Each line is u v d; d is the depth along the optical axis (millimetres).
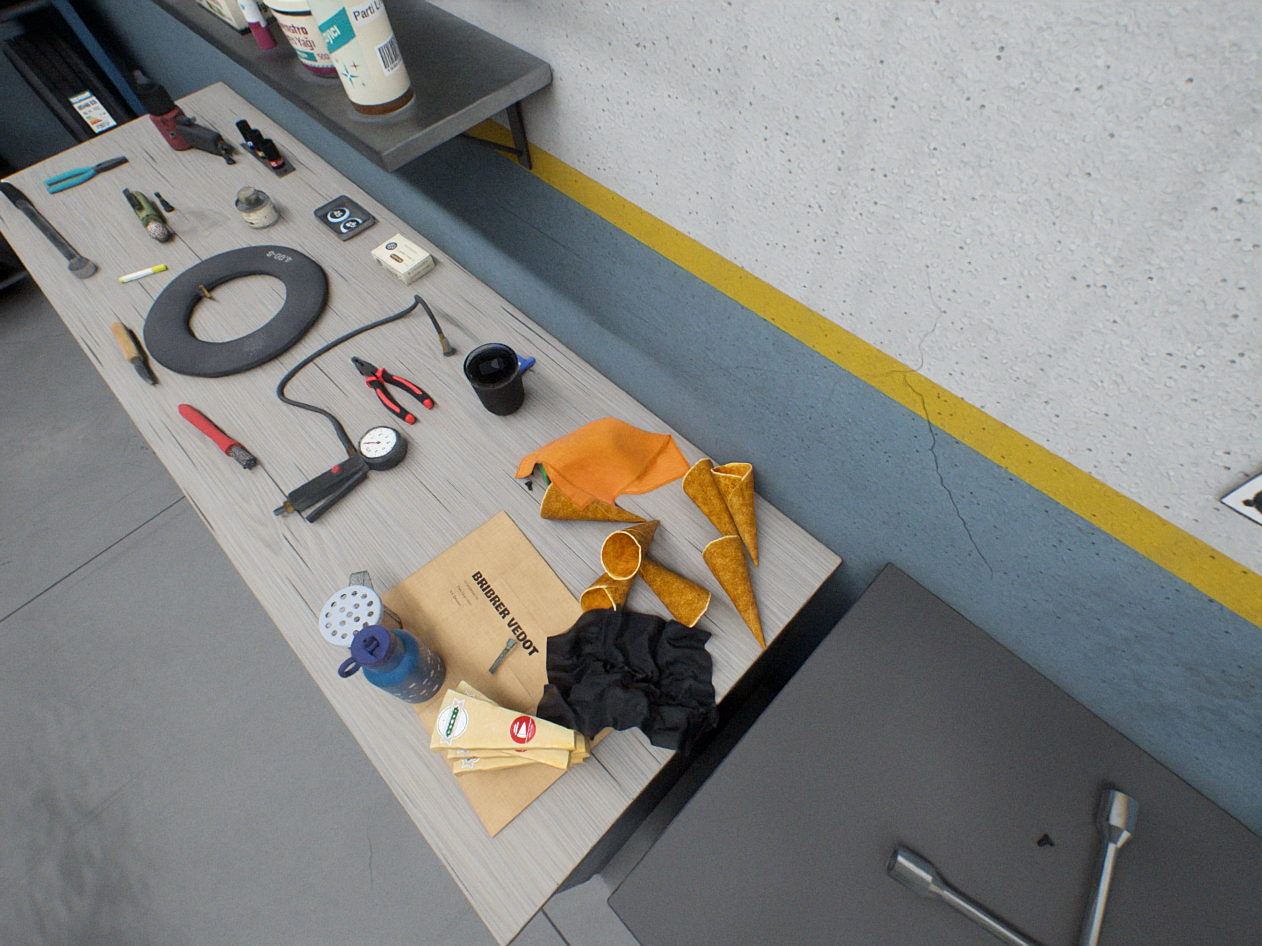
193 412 1089
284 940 1445
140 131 1608
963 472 626
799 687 748
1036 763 694
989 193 434
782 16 460
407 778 790
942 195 459
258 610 1867
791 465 856
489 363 1012
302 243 1345
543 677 842
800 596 888
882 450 695
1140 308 411
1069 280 433
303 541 972
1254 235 346
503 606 897
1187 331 400
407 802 776
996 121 402
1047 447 534
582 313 1023
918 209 480
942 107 420
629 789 772
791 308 654
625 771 782
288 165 1489
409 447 1054
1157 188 364
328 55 658
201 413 1115
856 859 656
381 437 1026
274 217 1378
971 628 774
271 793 1607
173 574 1942
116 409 2299
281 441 1074
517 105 770
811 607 1119
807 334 662
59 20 2453
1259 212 338
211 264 1281
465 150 953
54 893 1516
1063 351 469
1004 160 413
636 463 985
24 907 1504
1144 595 561
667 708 769
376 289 1259
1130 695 659
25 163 2697
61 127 2712
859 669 756
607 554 848
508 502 990
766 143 543
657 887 652
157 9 1735
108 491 2114
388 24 591
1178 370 419
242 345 1158
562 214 868
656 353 929
